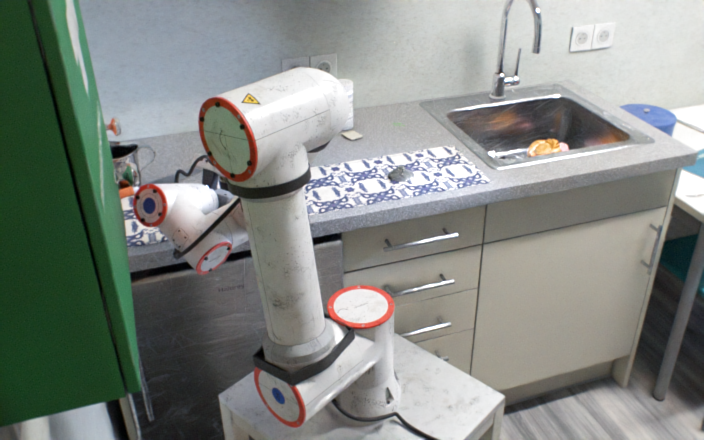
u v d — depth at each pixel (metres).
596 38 2.351
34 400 0.679
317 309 1.049
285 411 1.094
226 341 1.655
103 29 1.818
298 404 1.057
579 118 2.207
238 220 1.272
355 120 2.088
